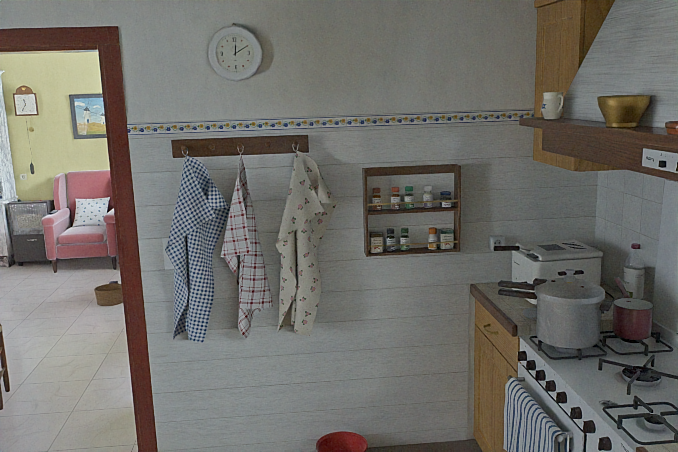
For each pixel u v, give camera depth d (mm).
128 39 2859
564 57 2734
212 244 3045
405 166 3064
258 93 2955
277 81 2953
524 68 3047
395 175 3081
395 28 2956
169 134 2944
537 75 3017
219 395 3211
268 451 3294
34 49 2831
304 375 3233
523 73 3051
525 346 2596
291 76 2954
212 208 3014
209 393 3205
